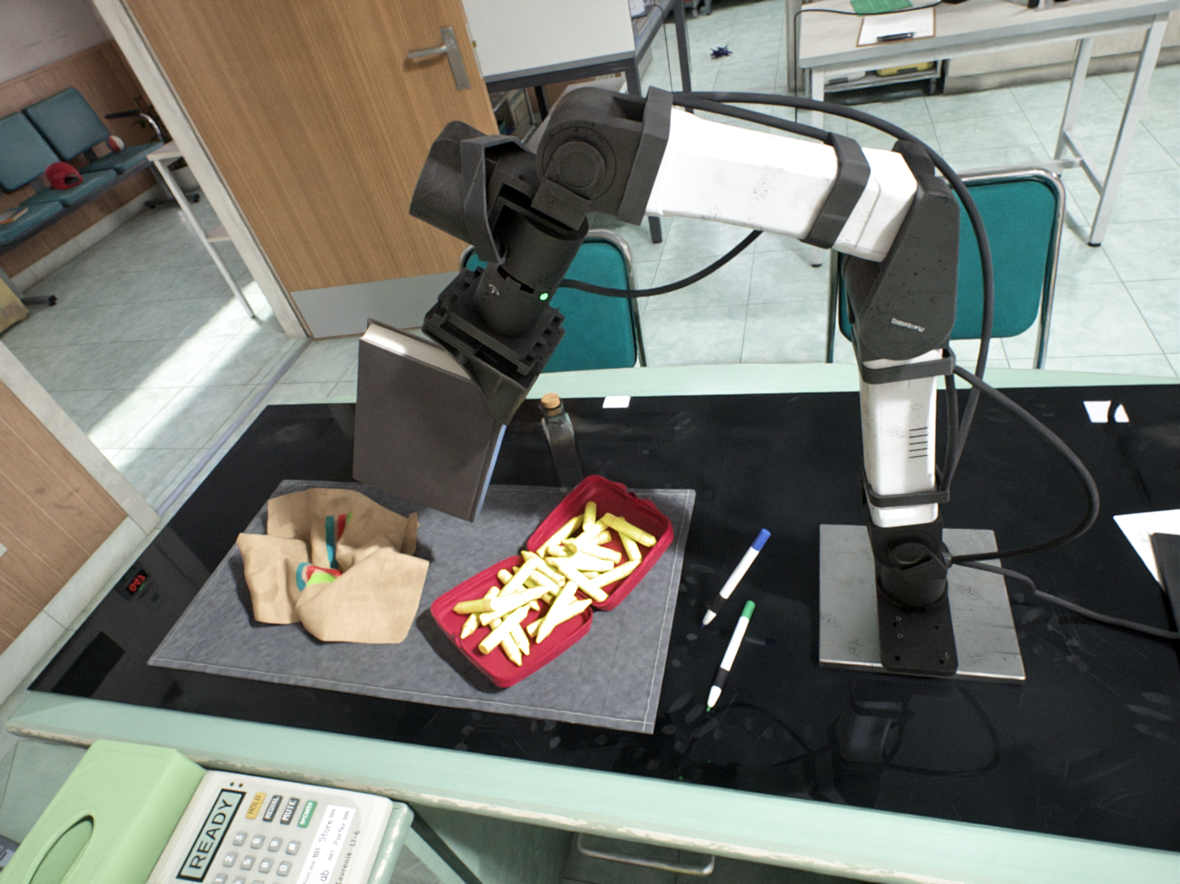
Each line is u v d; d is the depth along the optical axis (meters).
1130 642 0.694
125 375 3.296
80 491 2.155
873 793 0.641
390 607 0.898
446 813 0.910
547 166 0.458
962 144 3.280
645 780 0.699
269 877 0.679
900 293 0.480
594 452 1.065
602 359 1.571
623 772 0.702
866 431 0.609
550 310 0.610
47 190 4.436
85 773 0.753
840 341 2.375
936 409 0.984
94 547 2.198
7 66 4.386
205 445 2.709
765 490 0.938
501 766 0.741
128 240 4.812
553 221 0.498
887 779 0.647
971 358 2.178
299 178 2.626
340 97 2.402
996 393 0.523
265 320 3.424
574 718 0.750
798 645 0.764
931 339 0.502
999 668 0.686
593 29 2.617
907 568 0.675
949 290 0.475
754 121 0.492
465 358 0.591
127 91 5.143
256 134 2.532
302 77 2.374
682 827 0.661
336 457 1.191
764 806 0.660
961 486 0.877
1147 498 0.809
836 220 0.467
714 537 0.897
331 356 3.024
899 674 0.717
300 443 1.244
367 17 2.221
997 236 1.323
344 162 2.560
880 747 0.669
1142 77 2.111
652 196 0.465
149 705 0.885
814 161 0.454
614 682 0.772
